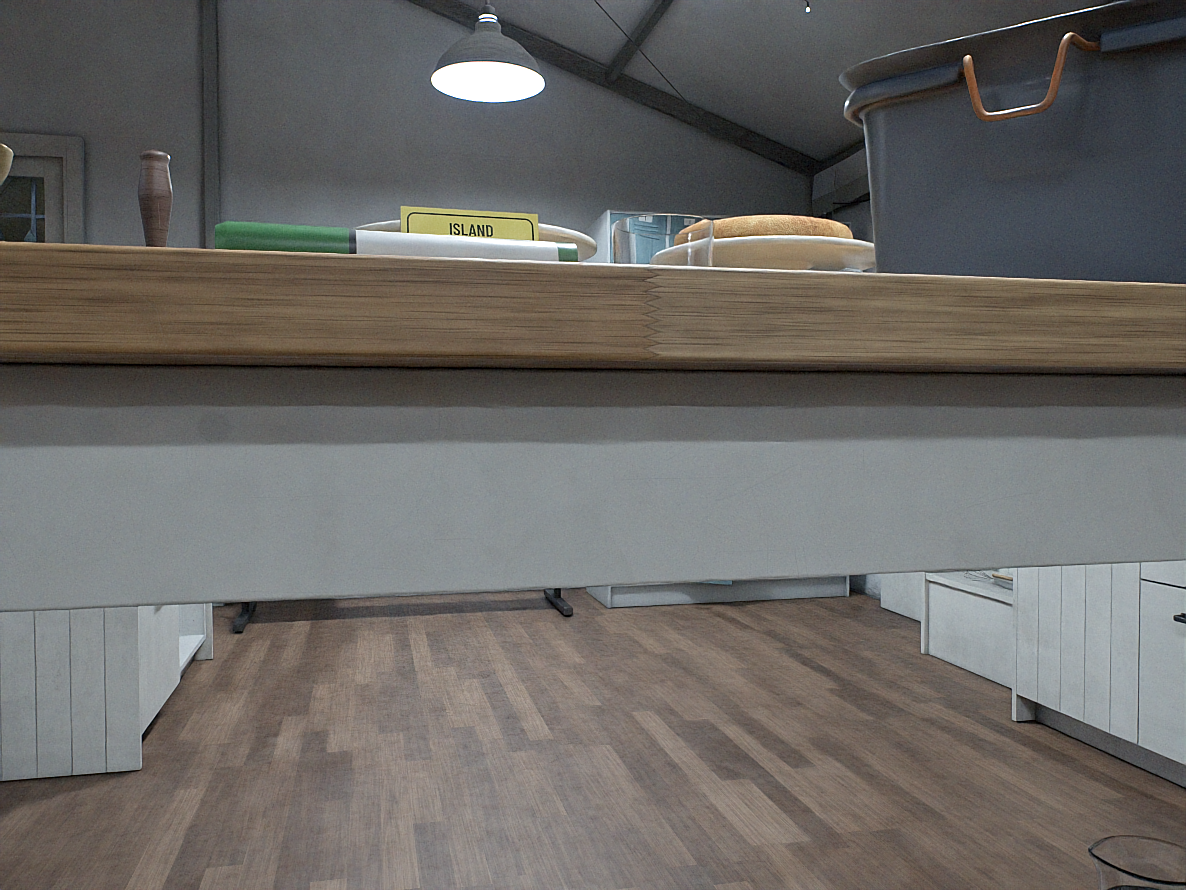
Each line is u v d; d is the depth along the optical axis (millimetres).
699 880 1790
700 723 2712
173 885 1776
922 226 527
